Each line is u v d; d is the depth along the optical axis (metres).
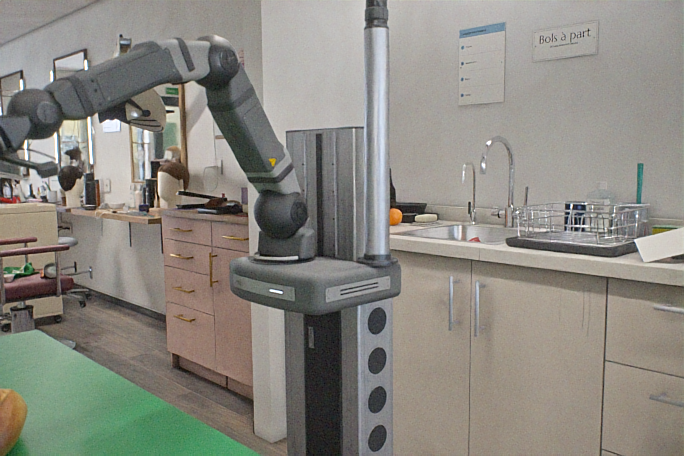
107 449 0.928
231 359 3.012
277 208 1.278
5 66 6.551
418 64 2.639
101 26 4.810
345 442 1.403
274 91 2.426
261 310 2.524
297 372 1.510
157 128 3.466
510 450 1.823
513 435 1.811
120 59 0.989
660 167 1.982
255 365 2.589
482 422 1.886
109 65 0.972
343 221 1.352
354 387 1.364
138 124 3.530
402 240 2.026
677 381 1.472
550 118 2.234
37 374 1.259
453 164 2.555
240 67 1.169
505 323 1.797
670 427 1.493
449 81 2.533
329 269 1.218
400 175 2.765
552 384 1.707
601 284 1.584
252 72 2.427
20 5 4.920
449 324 1.889
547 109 2.239
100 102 0.959
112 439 0.961
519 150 2.334
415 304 2.036
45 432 0.989
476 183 2.483
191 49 1.084
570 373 1.666
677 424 1.481
